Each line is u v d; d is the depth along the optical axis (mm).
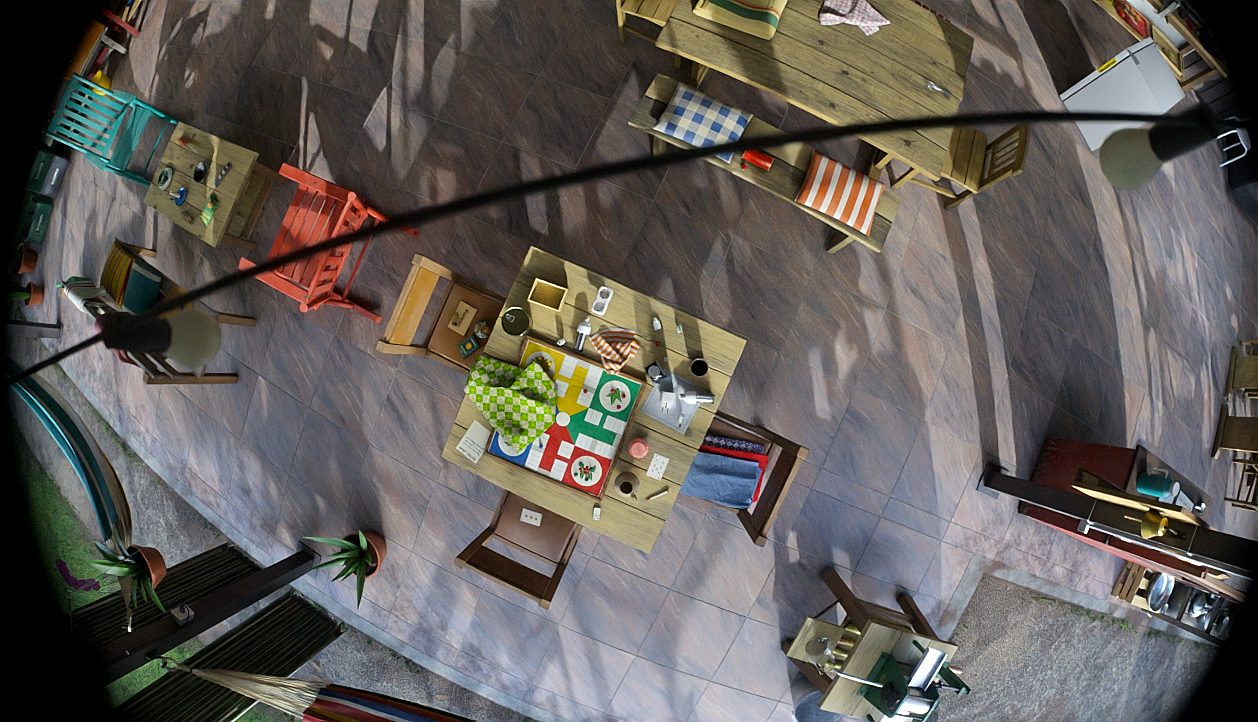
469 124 3030
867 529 2941
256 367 2981
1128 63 2235
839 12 2254
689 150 213
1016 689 2887
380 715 1939
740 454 2479
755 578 2934
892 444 2959
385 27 3062
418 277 2155
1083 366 2971
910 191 3012
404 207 3013
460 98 3037
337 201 2605
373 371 2979
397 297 2994
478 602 2932
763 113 3029
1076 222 3007
